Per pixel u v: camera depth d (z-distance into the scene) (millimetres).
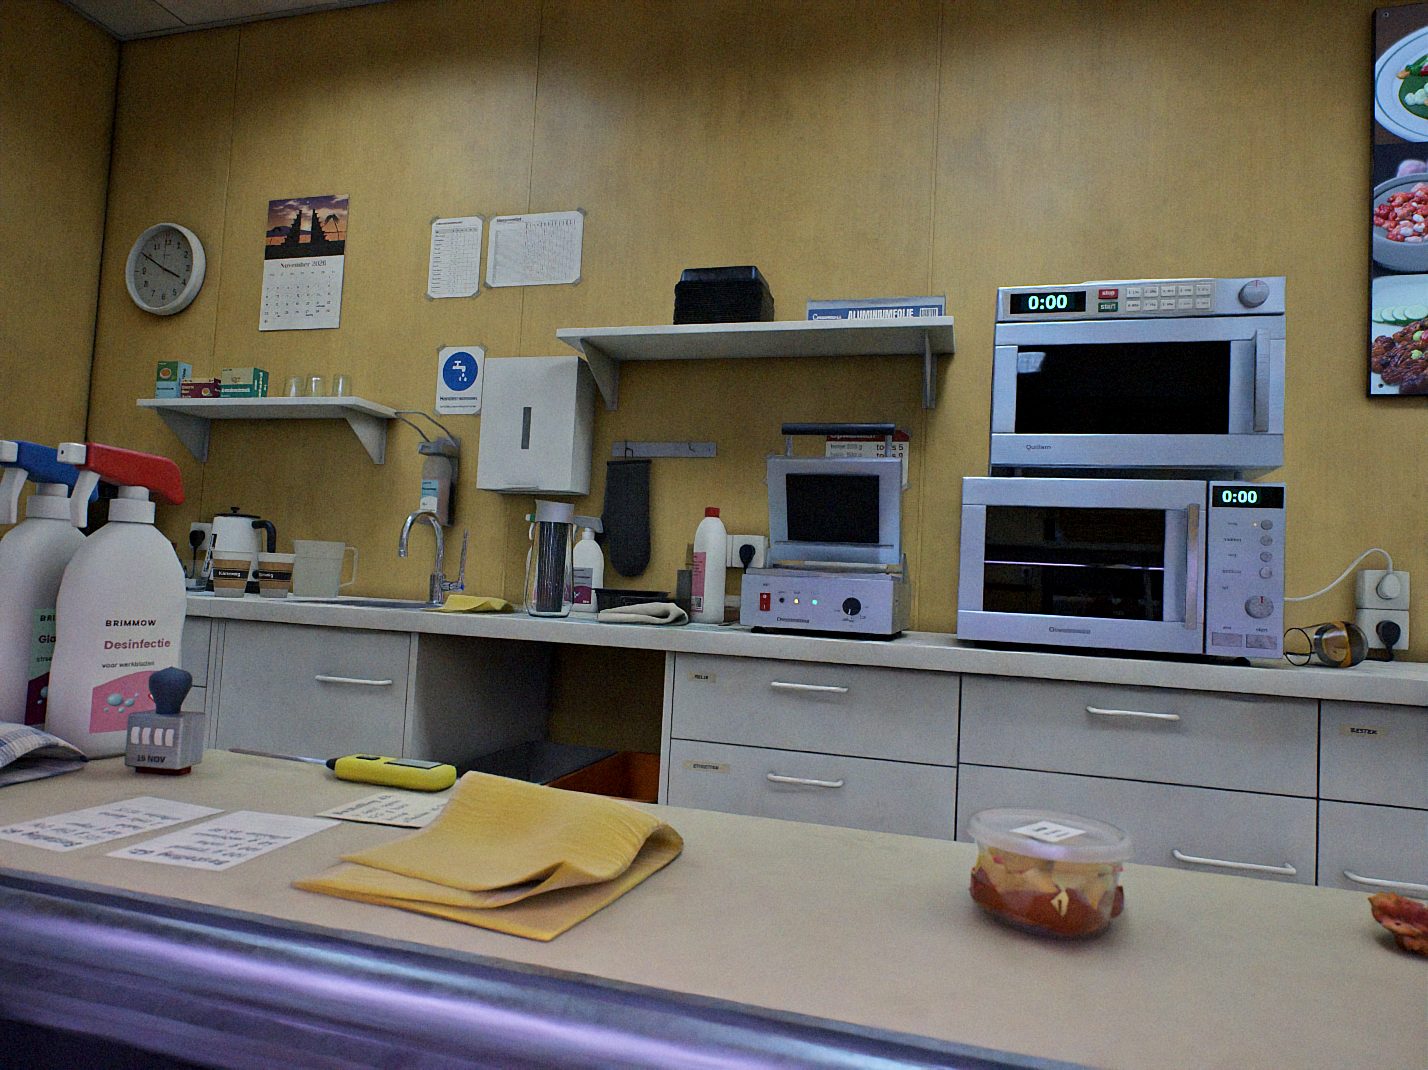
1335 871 1390
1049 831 470
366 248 2729
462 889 452
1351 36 2030
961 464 2204
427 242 2670
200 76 2954
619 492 2406
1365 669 1547
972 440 2201
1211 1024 358
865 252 2304
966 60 2266
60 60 2862
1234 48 2096
